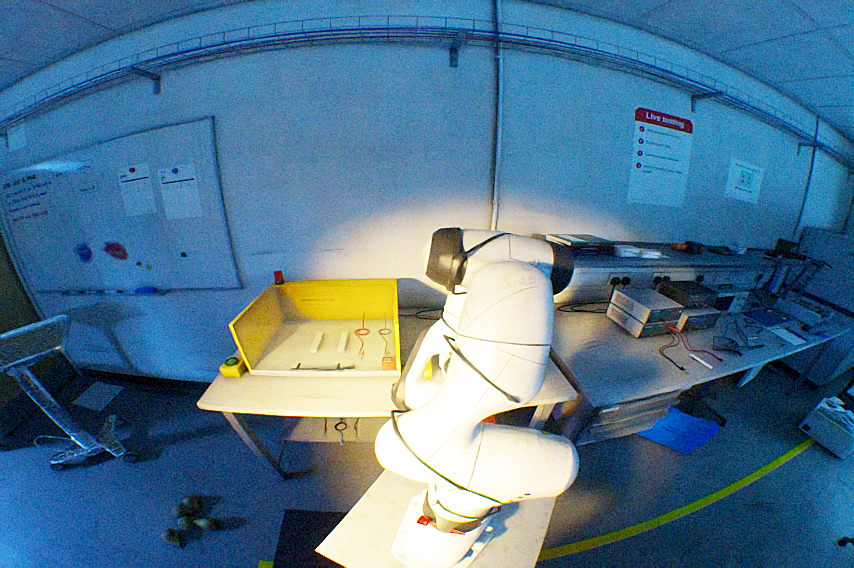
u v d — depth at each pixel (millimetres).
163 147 1015
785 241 1301
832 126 1007
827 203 1350
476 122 1109
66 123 858
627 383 878
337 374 958
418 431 313
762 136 1113
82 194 1045
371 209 1264
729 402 1442
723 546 566
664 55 924
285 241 1302
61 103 796
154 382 1693
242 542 782
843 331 954
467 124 1112
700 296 1142
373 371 961
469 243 386
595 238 1169
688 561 564
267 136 1071
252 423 1503
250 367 928
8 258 1115
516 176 1231
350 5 812
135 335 1494
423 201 1263
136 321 1446
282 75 948
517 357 289
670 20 709
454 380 318
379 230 1312
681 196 1303
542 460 275
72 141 913
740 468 936
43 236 1105
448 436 293
